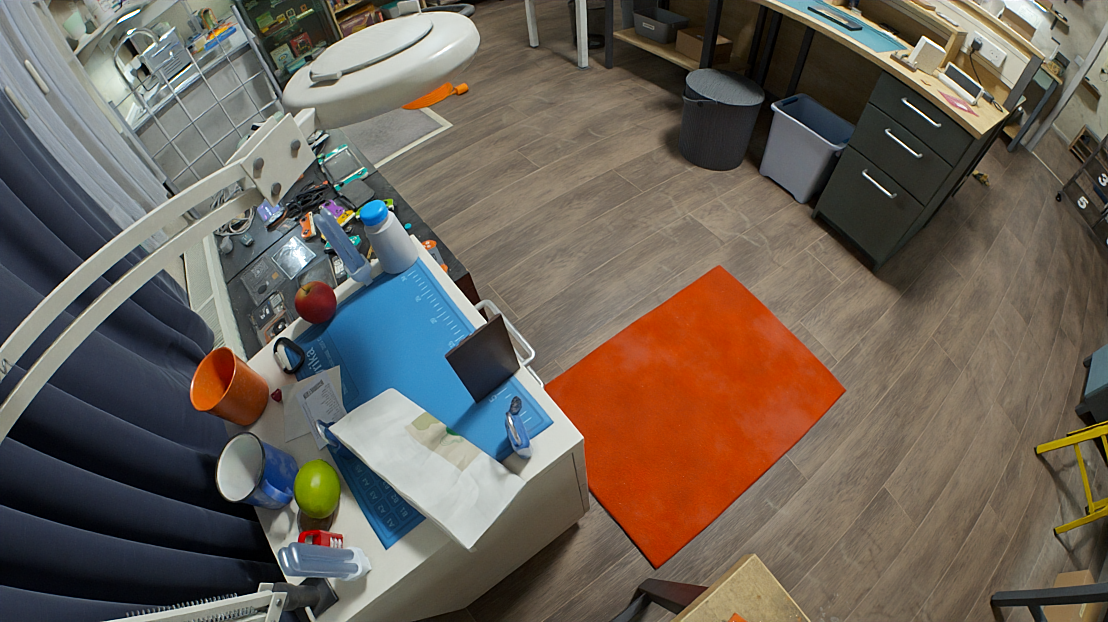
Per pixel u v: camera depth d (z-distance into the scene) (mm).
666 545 1130
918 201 1030
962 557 1076
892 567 1087
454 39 241
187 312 691
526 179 1564
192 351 686
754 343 1306
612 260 1420
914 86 753
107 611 226
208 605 282
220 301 850
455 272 883
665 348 1306
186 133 916
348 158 1032
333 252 920
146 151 809
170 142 854
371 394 526
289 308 882
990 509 1115
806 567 1104
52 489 223
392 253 547
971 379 1262
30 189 212
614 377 1281
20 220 199
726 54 1498
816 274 1396
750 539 1135
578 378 1279
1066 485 1112
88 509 276
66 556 211
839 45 1165
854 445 1203
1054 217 1625
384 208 493
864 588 1075
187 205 175
